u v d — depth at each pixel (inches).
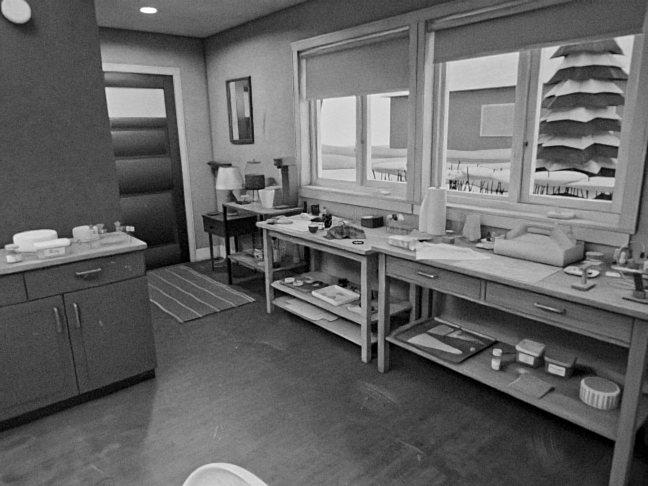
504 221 103.45
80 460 83.67
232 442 87.51
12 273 87.06
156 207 194.08
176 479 78.54
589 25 86.21
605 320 70.32
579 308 72.99
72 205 107.58
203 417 95.35
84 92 105.19
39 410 95.97
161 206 195.38
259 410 97.27
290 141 160.36
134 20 161.21
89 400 102.24
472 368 93.67
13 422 93.22
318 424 92.21
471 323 115.57
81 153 106.93
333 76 141.18
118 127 179.00
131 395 103.97
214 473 35.55
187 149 198.32
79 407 99.88
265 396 102.32
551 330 99.95
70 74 102.81
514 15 96.48
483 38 102.46
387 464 80.84
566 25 89.20
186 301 160.10
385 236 119.39
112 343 101.32
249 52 170.28
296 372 112.08
